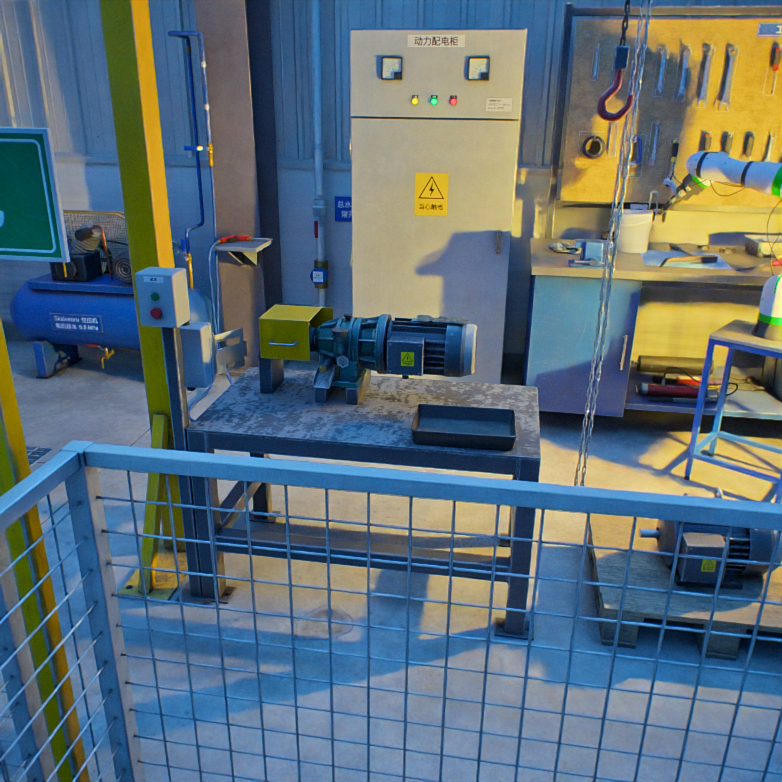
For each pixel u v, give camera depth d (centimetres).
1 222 74.6
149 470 87.1
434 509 297.4
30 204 73.4
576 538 278.8
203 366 220.2
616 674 212.7
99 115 432.4
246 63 368.8
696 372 391.4
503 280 365.3
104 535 93.9
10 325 491.8
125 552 266.7
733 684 209.6
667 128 368.1
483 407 237.6
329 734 191.4
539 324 346.0
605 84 365.4
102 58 420.2
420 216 360.5
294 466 84.4
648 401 357.7
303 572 256.8
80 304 409.9
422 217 360.5
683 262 343.6
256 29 397.3
